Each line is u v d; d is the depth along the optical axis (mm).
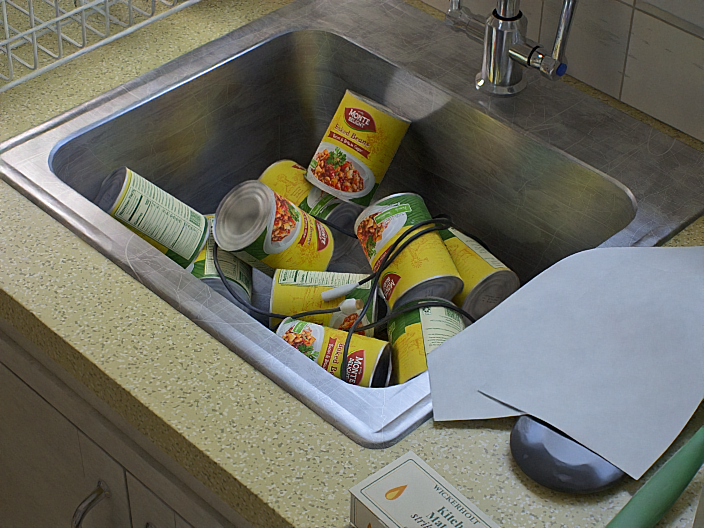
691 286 1223
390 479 1055
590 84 1512
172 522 1331
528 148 1452
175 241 1454
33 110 1470
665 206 1358
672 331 1188
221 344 1213
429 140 1552
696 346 1173
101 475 1404
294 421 1147
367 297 1426
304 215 1479
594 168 1403
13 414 1502
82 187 1472
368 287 1433
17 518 1672
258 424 1144
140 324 1230
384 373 1404
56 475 1516
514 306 1248
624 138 1441
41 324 1235
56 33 1541
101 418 1351
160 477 1305
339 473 1106
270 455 1120
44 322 1231
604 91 1503
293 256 1463
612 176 1393
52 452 1494
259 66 1583
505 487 1098
